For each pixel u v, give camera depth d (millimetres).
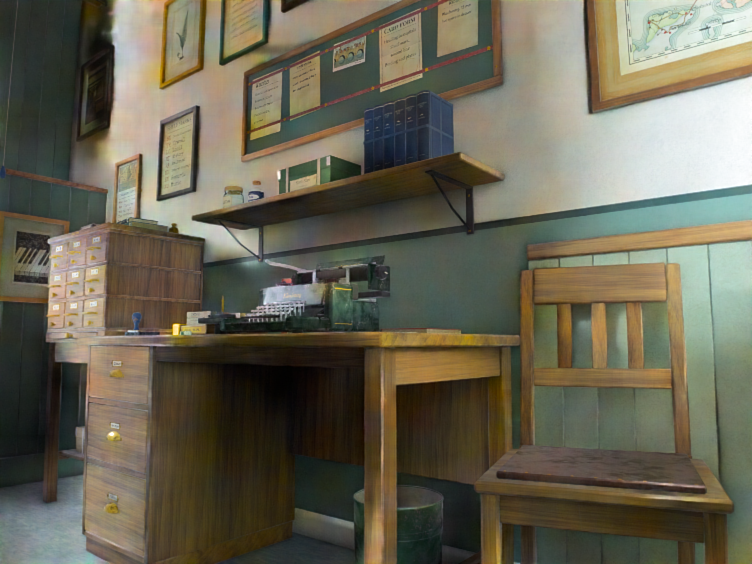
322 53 2245
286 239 2313
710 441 1327
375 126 1758
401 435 1801
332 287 1568
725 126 1368
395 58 2013
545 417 1581
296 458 2184
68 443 3005
